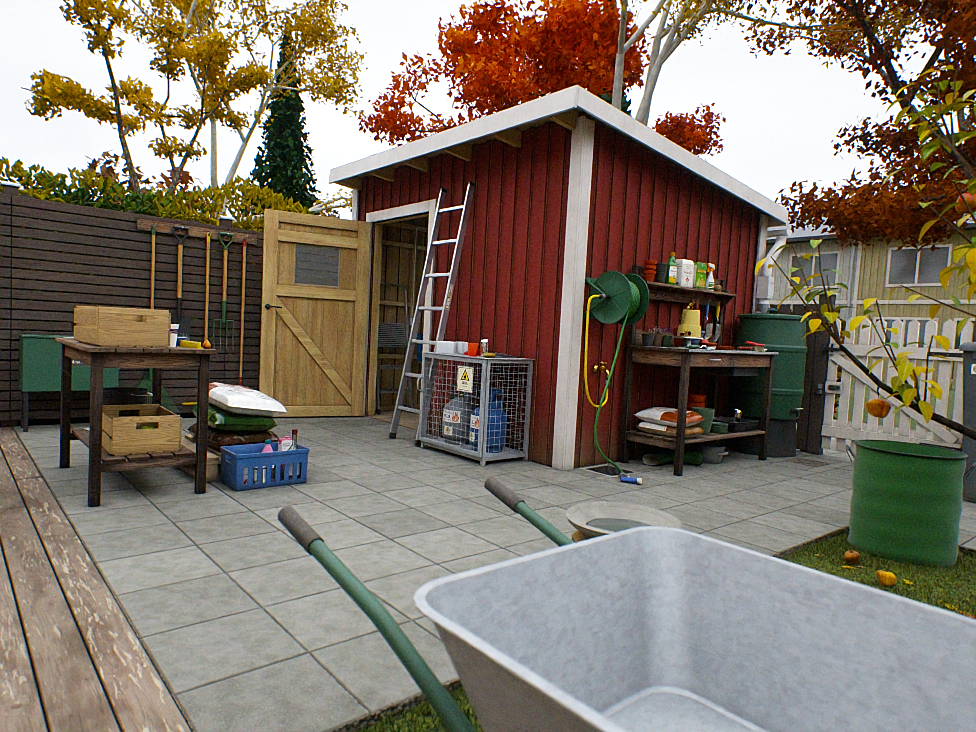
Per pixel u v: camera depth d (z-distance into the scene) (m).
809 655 1.042
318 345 6.200
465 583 0.976
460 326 5.326
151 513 2.998
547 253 4.558
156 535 2.704
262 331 5.943
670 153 4.639
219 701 1.568
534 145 4.663
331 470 4.036
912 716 0.928
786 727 1.030
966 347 4.087
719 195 5.468
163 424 3.286
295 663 1.753
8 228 4.866
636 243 4.767
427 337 5.612
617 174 4.552
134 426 3.206
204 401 3.339
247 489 3.474
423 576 2.398
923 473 2.909
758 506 3.706
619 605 1.170
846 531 3.403
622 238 4.663
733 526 3.272
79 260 5.164
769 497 3.940
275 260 5.948
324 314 6.204
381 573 2.408
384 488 3.655
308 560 2.502
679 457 4.398
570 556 1.129
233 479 3.462
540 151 4.616
